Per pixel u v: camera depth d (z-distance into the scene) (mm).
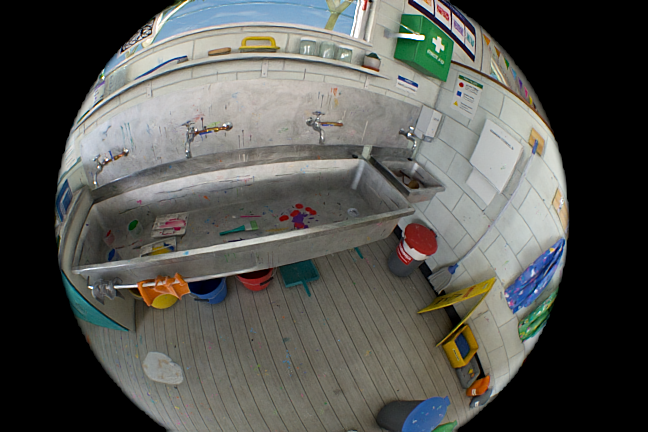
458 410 414
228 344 882
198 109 620
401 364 883
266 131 839
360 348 977
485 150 683
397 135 1130
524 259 536
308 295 1162
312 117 864
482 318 813
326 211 1042
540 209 406
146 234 728
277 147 914
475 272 935
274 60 591
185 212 858
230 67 545
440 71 644
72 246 268
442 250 1234
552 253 261
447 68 627
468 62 706
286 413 616
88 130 278
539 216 418
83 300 264
